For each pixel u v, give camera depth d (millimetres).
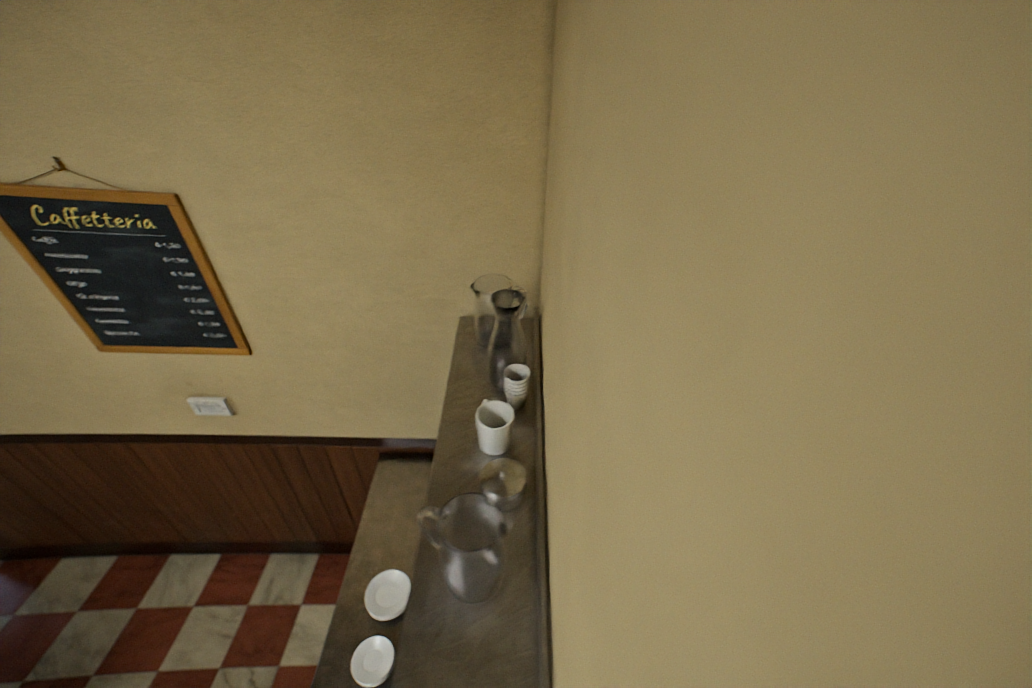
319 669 1354
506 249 1354
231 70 1064
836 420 93
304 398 1746
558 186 819
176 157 1185
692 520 166
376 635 1422
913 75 78
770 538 116
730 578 136
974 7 69
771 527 115
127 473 2038
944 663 71
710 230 157
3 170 1214
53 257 1353
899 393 78
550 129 1098
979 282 66
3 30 1033
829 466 95
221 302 1444
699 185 167
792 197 110
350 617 1458
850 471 89
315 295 1452
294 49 1037
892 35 83
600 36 396
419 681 723
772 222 118
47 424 1827
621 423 284
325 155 1181
